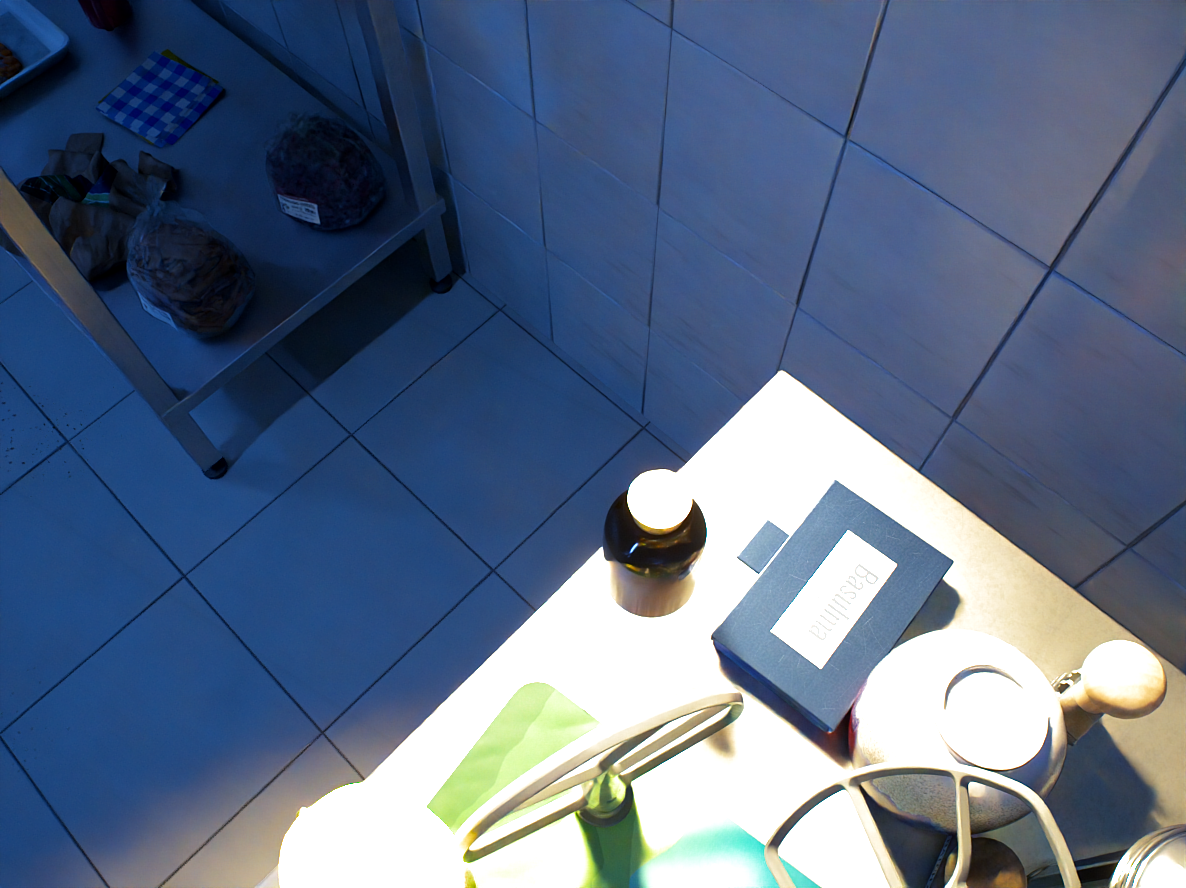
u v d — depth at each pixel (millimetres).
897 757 408
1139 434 829
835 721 472
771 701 496
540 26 1069
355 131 1600
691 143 1015
